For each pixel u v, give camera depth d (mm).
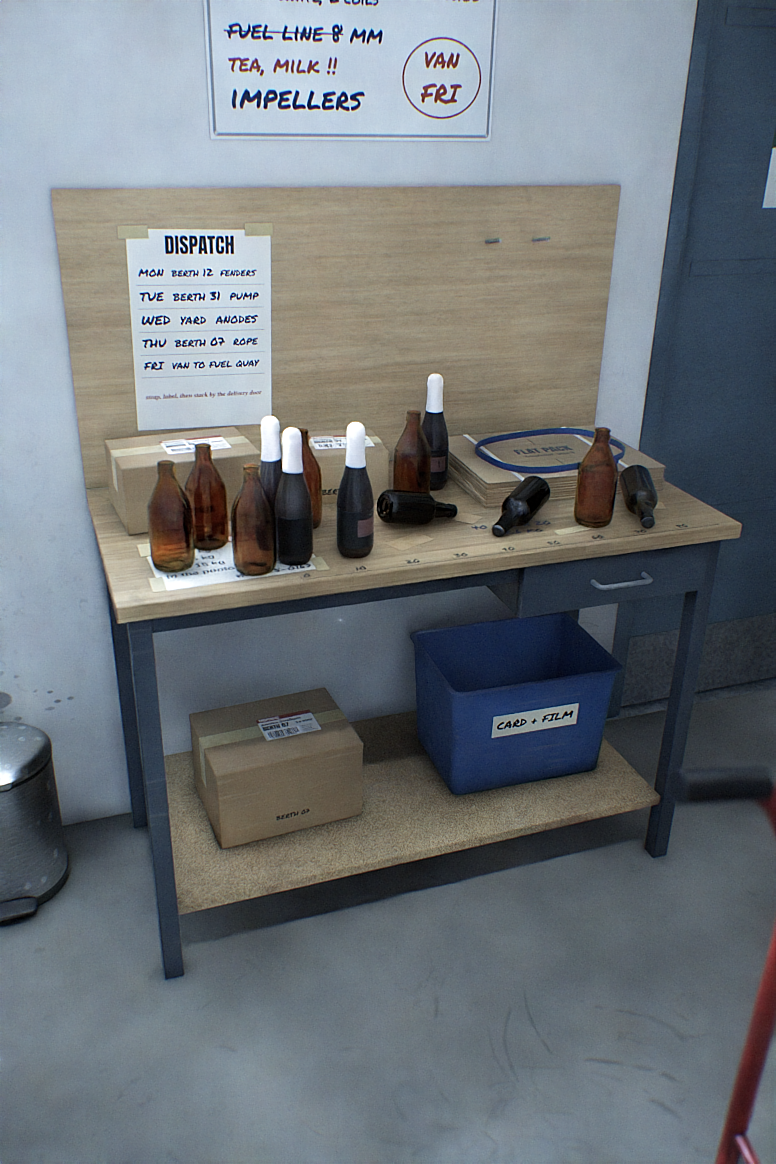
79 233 2008
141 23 1906
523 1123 1843
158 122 1985
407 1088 1905
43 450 2171
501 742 2375
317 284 2211
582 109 2262
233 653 2536
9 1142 1792
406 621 2674
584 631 2547
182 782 2445
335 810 2310
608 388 2587
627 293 2493
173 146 2012
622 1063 1963
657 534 2047
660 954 2218
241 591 1778
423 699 2515
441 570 1901
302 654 2607
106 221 2016
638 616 2975
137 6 1892
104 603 2364
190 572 1842
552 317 2437
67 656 2387
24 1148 1783
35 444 2160
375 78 2085
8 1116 1838
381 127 2129
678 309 2589
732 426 2803
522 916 2315
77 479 2222
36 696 2403
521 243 2332
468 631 2566
